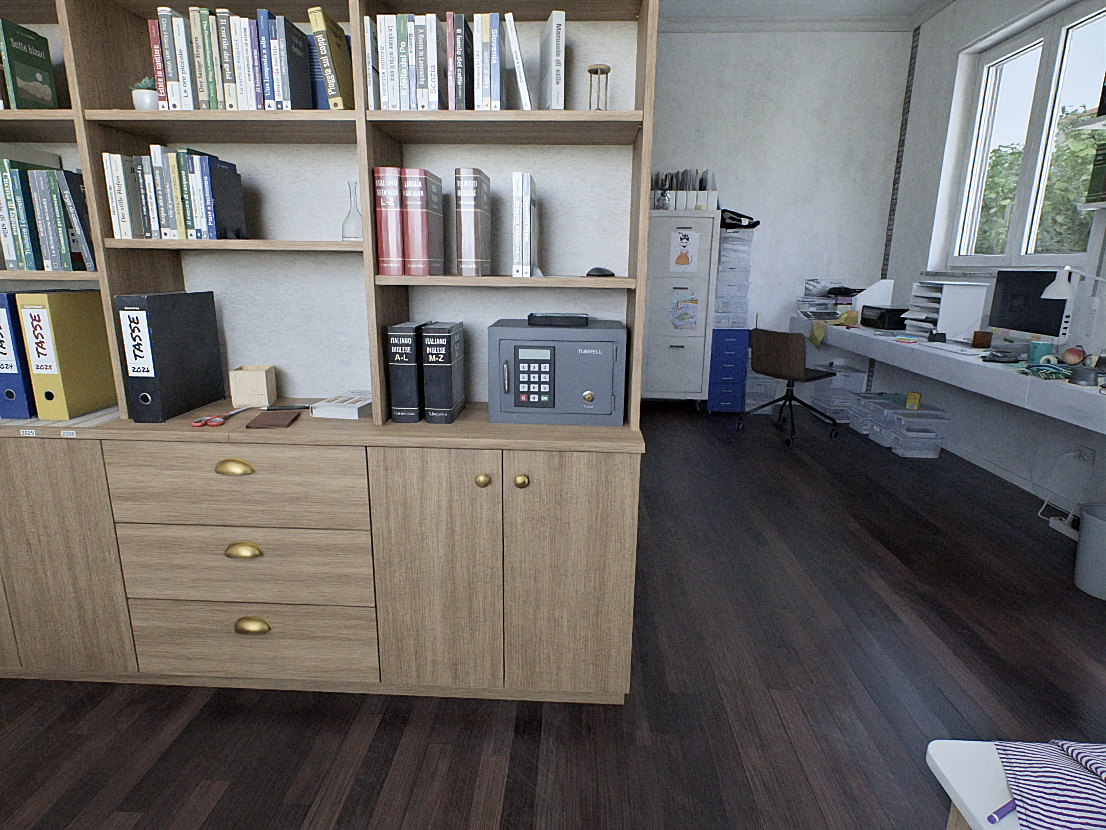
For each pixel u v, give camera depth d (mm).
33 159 1656
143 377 1541
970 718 1650
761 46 4742
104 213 1506
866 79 4760
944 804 1385
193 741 1539
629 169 1684
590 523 1513
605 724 1613
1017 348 3223
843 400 4733
